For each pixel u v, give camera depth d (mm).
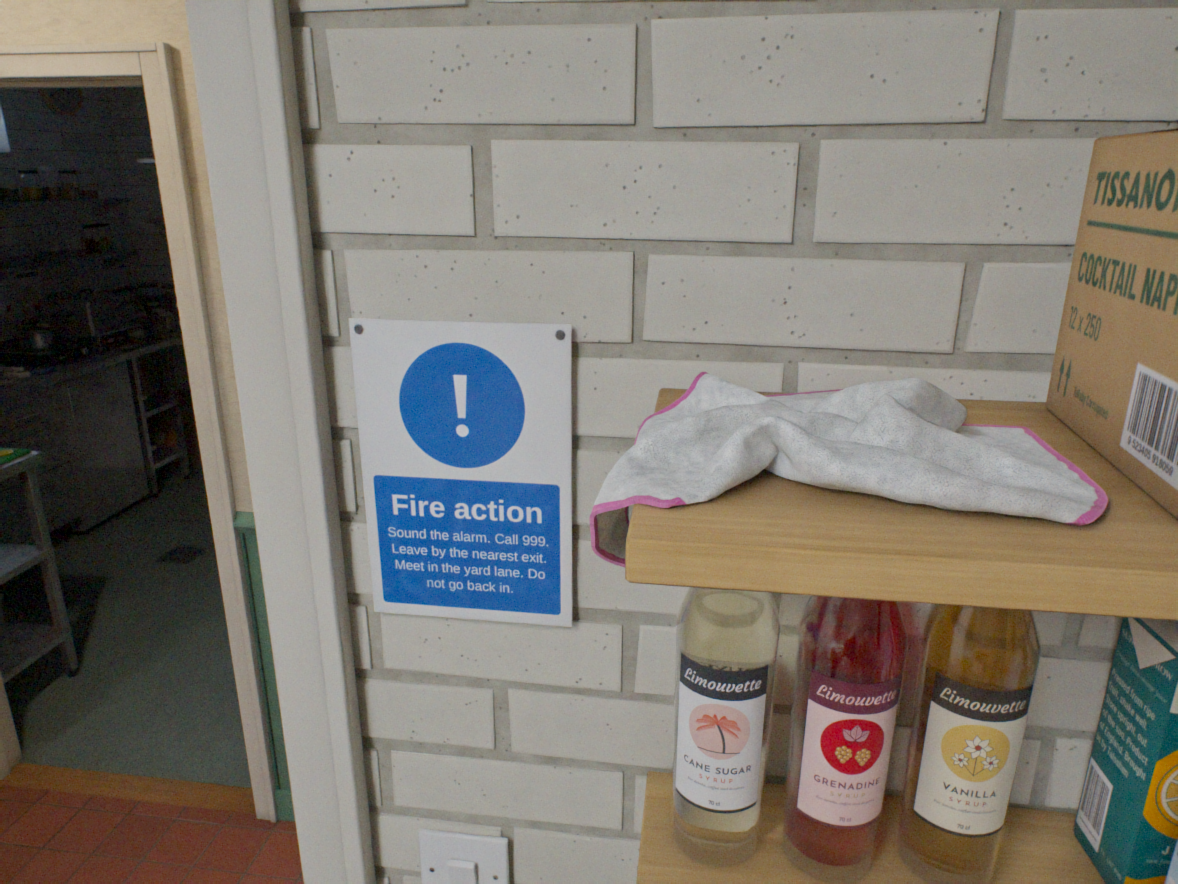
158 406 4877
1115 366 440
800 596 643
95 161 5125
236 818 2459
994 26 505
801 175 551
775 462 418
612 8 536
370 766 757
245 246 593
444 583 673
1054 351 560
